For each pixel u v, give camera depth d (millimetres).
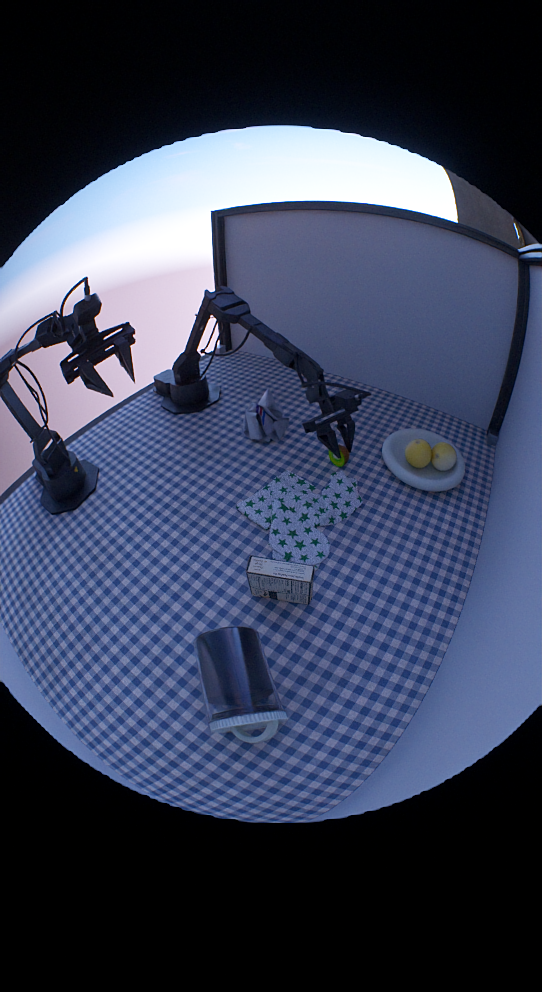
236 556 654
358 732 382
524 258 413
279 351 746
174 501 765
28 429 641
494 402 898
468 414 987
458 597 555
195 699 432
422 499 754
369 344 1068
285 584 530
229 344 1417
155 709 407
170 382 1045
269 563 540
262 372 1250
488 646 294
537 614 206
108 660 466
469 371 899
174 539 683
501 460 737
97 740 317
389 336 1005
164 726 383
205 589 597
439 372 972
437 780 115
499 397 843
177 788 270
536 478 383
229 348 1430
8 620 466
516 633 234
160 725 384
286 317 1188
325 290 1028
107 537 681
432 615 534
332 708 422
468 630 418
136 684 439
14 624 465
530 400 534
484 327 776
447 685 348
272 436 918
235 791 287
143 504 758
